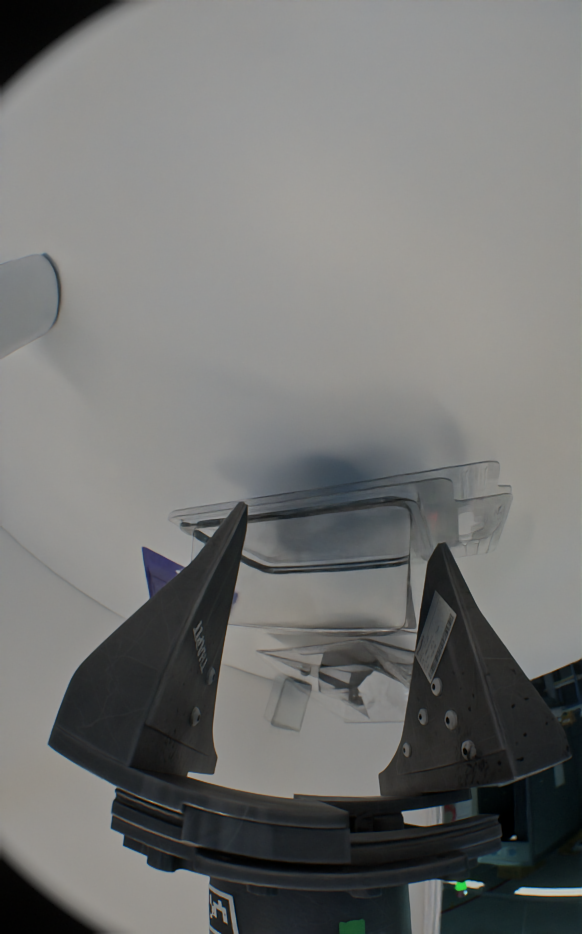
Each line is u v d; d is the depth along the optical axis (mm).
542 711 53
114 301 92
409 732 84
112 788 164
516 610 248
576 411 122
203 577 63
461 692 66
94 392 121
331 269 93
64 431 138
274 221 81
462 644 73
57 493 181
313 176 70
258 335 109
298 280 95
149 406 129
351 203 77
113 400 125
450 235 83
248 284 95
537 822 1241
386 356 114
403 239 85
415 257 89
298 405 129
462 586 86
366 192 75
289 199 75
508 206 73
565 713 2140
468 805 1064
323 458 146
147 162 54
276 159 65
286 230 83
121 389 122
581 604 250
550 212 71
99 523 200
